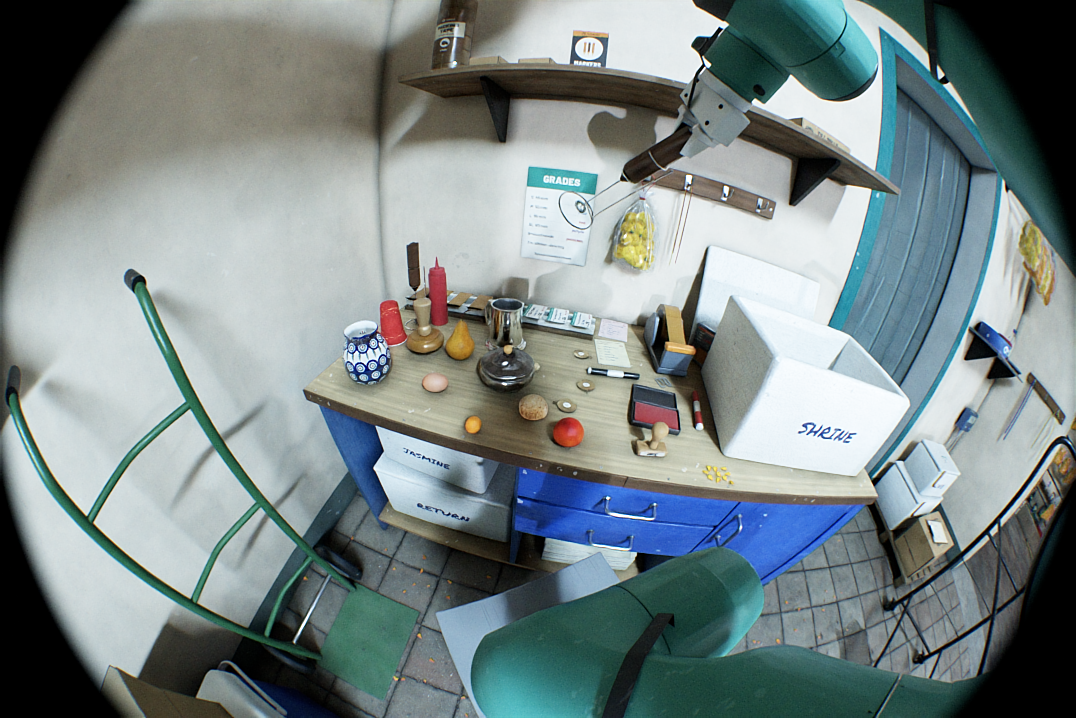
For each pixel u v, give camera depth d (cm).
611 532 66.5
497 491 88.6
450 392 67.4
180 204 29.3
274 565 65.9
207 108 24.3
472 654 36.6
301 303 75.6
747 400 52.5
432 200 95.3
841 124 48.9
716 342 75.7
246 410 60.0
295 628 61.5
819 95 12.9
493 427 60.3
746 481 52.3
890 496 97.5
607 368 81.3
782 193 69.8
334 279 87.5
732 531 59.7
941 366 71.9
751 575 18.3
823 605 74.4
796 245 76.8
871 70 6.8
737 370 59.9
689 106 27.2
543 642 14.9
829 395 43.8
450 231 100.6
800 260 78.8
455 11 46.1
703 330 83.6
